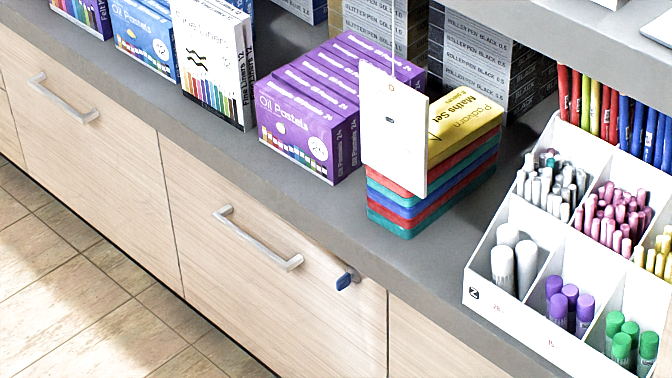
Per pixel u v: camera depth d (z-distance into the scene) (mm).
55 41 1840
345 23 1762
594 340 1289
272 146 1612
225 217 1760
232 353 2087
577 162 1345
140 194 1947
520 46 1560
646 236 1256
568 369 1303
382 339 1595
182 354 2089
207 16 1560
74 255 2285
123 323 2148
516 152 1595
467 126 1472
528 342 1333
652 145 1258
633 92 1016
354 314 1617
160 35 1694
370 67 1250
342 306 1631
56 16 1883
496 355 1371
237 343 2094
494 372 1433
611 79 1027
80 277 2240
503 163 1579
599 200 1295
